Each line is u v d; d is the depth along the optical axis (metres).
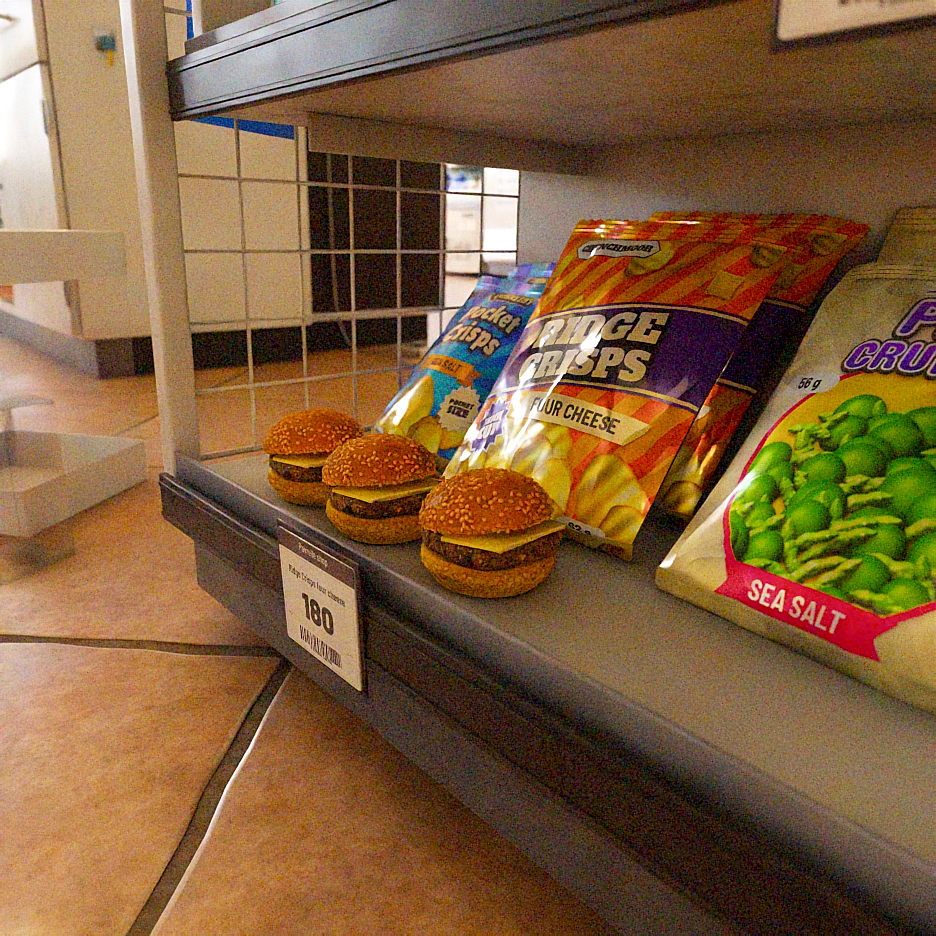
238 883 0.383
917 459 0.338
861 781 0.271
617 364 0.474
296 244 1.816
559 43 0.306
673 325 0.474
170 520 0.559
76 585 0.695
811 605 0.332
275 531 0.465
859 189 0.515
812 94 0.402
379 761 0.474
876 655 0.310
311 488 0.513
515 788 0.361
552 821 0.345
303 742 0.490
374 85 0.404
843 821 0.222
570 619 0.380
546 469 0.473
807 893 0.219
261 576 0.460
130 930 0.359
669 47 0.309
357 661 0.385
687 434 0.457
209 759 0.472
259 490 0.556
